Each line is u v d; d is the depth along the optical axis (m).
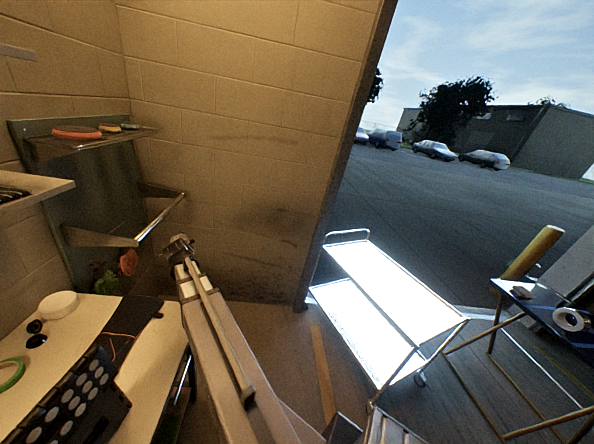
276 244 1.764
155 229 1.653
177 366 0.761
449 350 1.926
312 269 1.818
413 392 1.633
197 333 0.442
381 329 1.801
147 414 0.638
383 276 1.616
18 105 0.699
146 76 1.180
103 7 0.970
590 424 1.269
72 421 0.436
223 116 1.291
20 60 0.688
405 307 1.371
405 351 1.660
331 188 1.466
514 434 1.418
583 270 2.109
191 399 1.344
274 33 1.110
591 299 2.174
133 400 0.660
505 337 2.281
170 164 1.417
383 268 1.708
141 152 1.373
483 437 1.459
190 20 1.074
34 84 0.737
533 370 1.987
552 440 1.515
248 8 1.060
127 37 1.097
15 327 0.783
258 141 1.366
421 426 1.451
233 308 2.005
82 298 0.922
